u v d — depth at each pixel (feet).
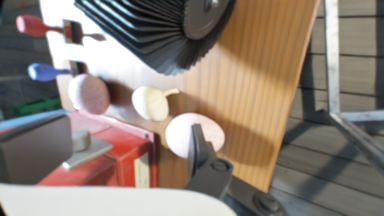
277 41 0.540
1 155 0.202
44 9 1.098
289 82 0.555
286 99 0.572
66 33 0.972
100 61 0.976
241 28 0.579
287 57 0.539
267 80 0.585
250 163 0.699
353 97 2.590
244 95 0.636
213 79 0.678
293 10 0.501
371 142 1.523
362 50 2.412
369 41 2.355
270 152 0.647
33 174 0.248
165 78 0.788
